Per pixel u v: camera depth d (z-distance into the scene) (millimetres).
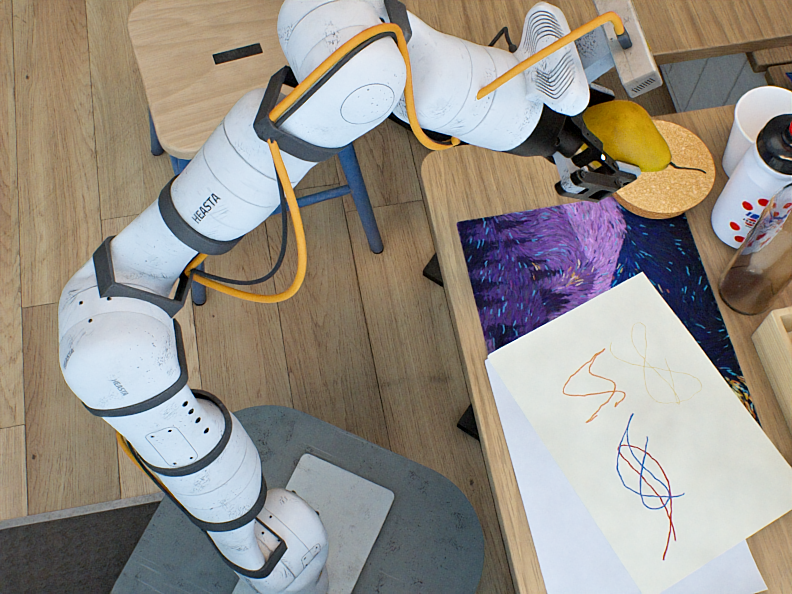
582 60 762
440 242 1176
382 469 1511
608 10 747
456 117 739
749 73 1750
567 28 761
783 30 1320
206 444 918
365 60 646
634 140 878
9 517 1775
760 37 1314
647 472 1056
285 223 726
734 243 1157
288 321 1947
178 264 835
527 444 1069
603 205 1198
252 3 1709
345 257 2009
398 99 681
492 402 1090
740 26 1322
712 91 1905
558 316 1135
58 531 1762
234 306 1959
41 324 1937
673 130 1212
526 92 764
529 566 1015
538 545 1023
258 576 1102
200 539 1462
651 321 1132
